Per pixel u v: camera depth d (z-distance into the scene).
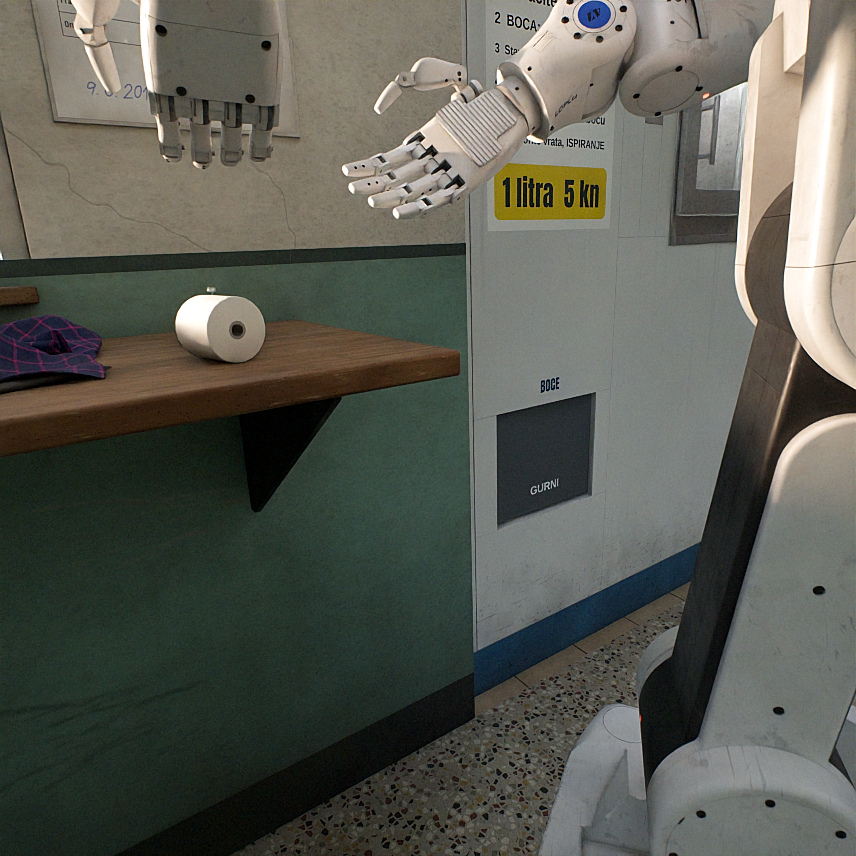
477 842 1.046
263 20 0.338
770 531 0.397
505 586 1.363
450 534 1.168
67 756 0.852
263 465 0.829
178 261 0.795
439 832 1.067
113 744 0.885
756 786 0.415
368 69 0.883
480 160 0.548
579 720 1.305
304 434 0.674
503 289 1.176
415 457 1.081
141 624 0.870
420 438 1.078
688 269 1.489
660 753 0.489
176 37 0.335
